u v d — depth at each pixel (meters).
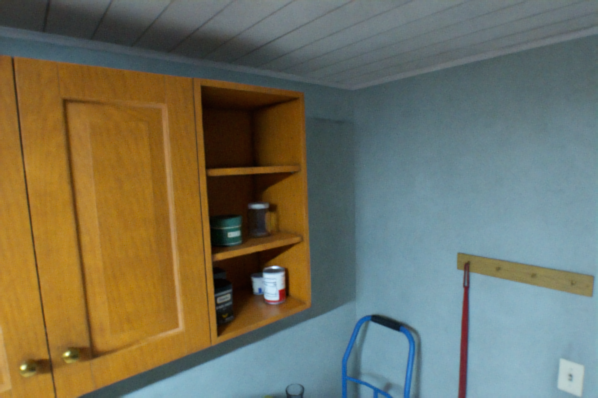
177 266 0.858
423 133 1.432
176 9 0.795
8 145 0.627
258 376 1.439
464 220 1.335
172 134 0.827
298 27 0.939
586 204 1.032
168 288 0.850
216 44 1.040
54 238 0.684
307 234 1.135
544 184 1.114
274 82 1.395
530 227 1.159
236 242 1.034
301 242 1.146
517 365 1.231
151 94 0.789
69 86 0.683
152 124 0.799
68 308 0.707
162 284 0.837
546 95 1.083
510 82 1.159
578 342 1.080
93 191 0.727
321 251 1.633
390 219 1.605
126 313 0.785
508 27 0.966
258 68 1.320
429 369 1.521
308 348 1.619
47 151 0.667
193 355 1.241
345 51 1.155
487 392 1.326
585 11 0.858
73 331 0.715
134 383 1.110
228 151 1.247
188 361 1.230
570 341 1.097
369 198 1.689
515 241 1.200
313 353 1.643
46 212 0.673
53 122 0.670
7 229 0.634
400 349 1.634
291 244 1.189
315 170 1.574
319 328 1.658
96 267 0.741
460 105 1.300
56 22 0.824
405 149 1.506
